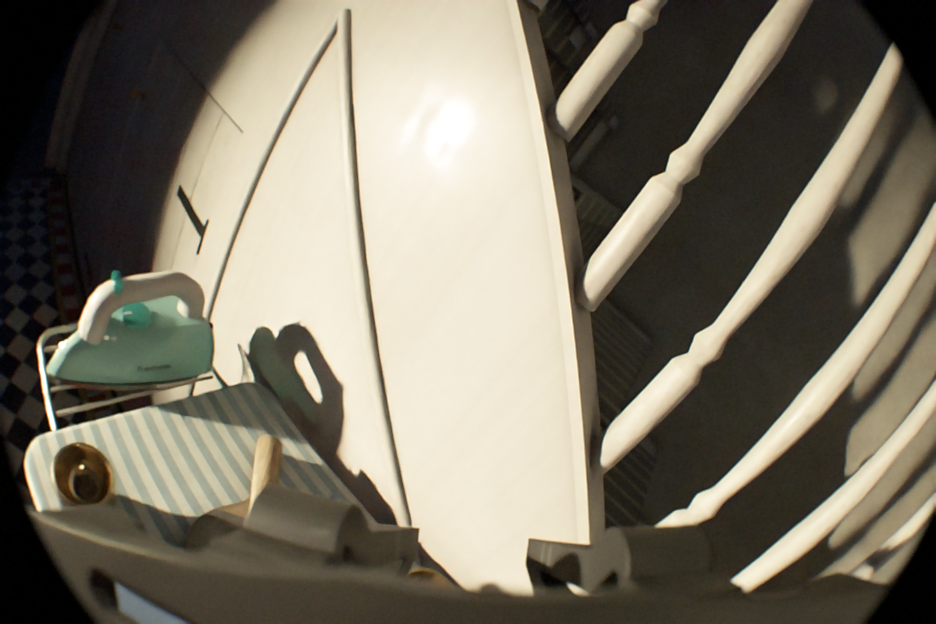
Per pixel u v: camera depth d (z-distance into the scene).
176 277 0.410
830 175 0.260
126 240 0.888
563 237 0.366
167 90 0.731
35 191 1.300
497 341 0.411
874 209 0.812
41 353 0.319
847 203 0.856
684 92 1.035
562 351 0.383
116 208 0.937
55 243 1.259
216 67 0.608
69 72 1.215
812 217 0.272
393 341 0.467
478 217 0.405
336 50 0.466
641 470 0.996
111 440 0.322
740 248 1.031
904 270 0.237
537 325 0.391
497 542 0.439
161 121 0.744
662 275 1.143
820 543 0.943
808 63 0.831
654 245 1.144
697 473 1.143
